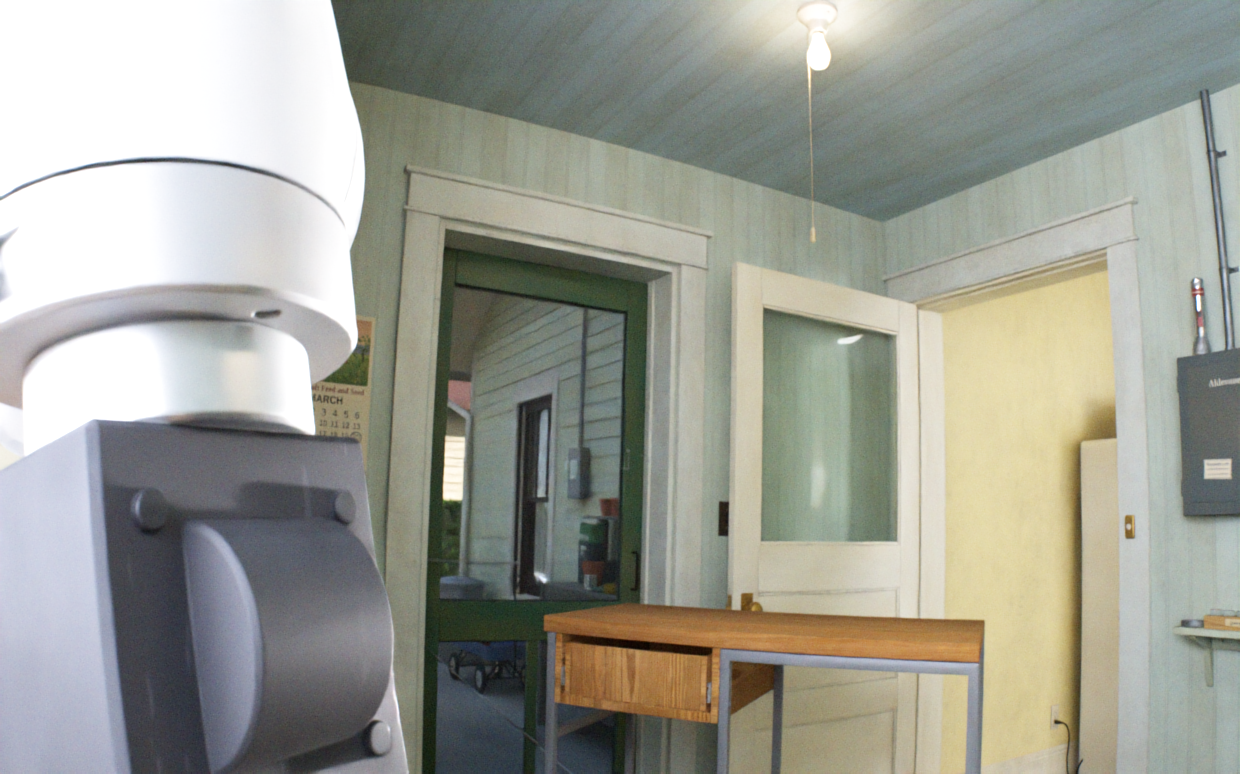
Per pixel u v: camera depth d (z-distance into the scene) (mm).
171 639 119
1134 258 2574
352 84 2618
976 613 3792
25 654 121
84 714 111
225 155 133
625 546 3125
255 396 140
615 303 3206
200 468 132
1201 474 2242
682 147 3078
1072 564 4213
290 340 153
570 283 3122
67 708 114
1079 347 4425
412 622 2534
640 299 3260
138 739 110
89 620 112
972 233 3245
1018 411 4083
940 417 3551
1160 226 2511
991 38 2225
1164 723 2347
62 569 116
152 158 126
